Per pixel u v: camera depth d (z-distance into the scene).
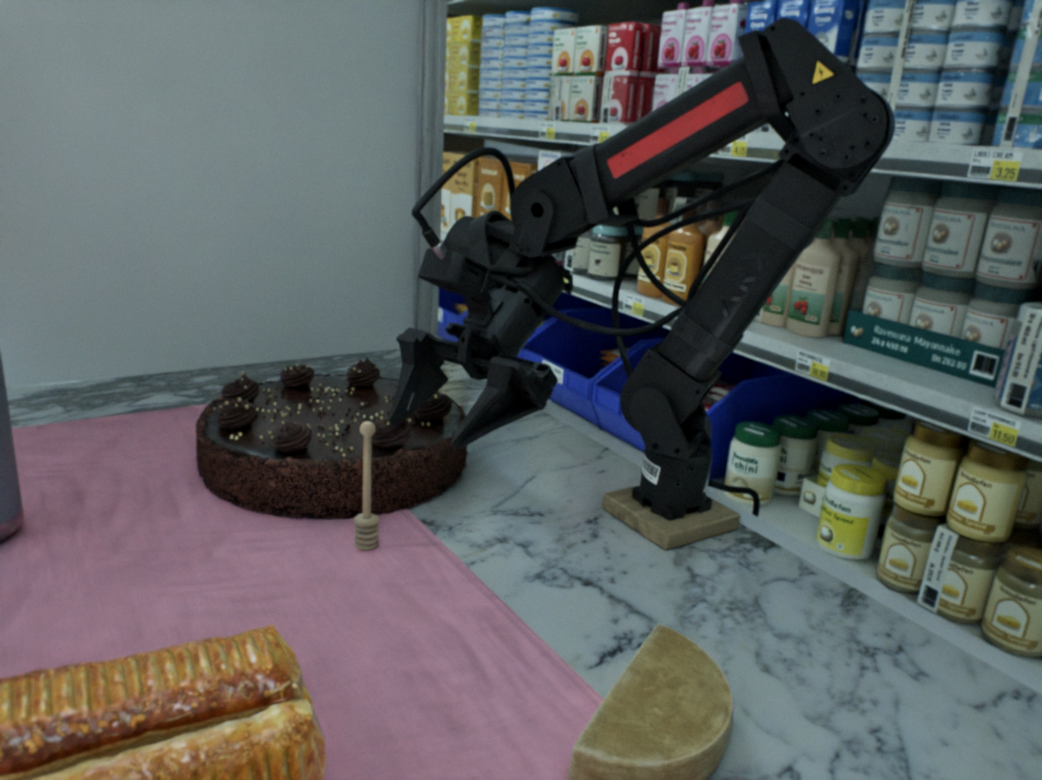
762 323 1.455
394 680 0.520
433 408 0.808
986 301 1.153
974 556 1.117
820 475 1.445
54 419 0.902
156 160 0.999
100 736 0.383
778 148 1.280
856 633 0.604
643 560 0.687
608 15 2.226
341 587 0.618
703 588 0.651
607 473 0.856
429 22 1.100
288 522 0.709
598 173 0.676
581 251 1.809
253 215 1.081
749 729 0.499
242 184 1.062
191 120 1.007
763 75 0.594
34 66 0.905
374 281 1.204
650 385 0.702
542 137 1.834
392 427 0.743
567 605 0.616
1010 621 1.073
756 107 0.610
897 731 0.505
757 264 0.639
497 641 0.566
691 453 0.706
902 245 1.251
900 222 1.245
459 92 2.181
